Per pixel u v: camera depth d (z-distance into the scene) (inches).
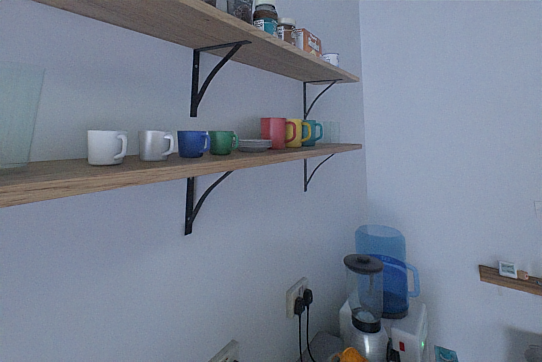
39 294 20.65
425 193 77.84
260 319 40.36
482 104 74.38
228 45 32.28
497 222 69.62
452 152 76.13
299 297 46.61
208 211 34.27
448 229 74.17
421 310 56.16
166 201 29.73
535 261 65.56
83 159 22.62
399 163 82.12
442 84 79.58
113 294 24.69
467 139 74.90
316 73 48.40
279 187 47.18
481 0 77.82
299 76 51.36
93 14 24.10
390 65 87.26
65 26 23.44
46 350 20.77
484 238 70.39
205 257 33.27
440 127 78.33
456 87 77.81
